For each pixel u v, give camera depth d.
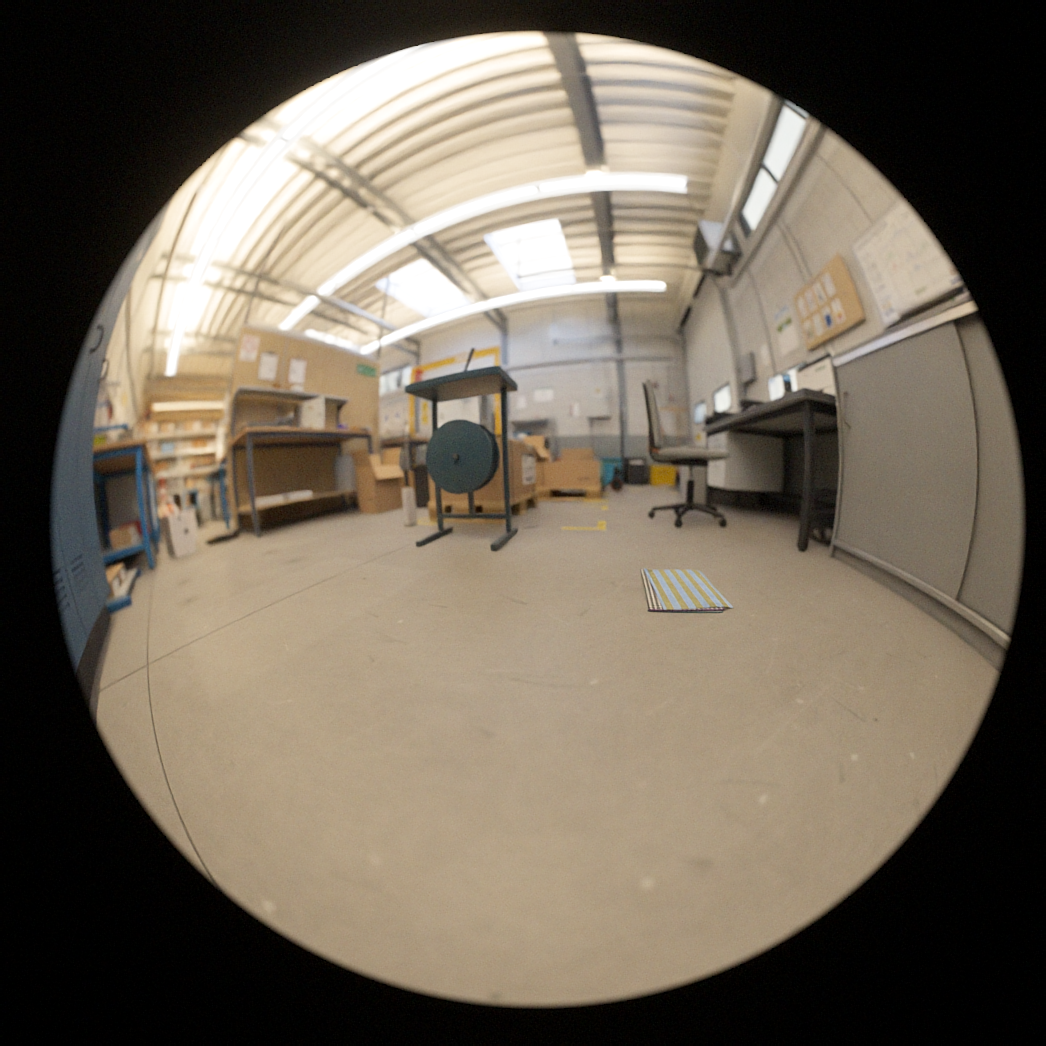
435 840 0.136
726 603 0.591
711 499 2.503
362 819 0.135
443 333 5.668
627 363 4.808
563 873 0.107
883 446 0.409
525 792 0.212
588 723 0.318
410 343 5.935
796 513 1.633
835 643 0.318
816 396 0.698
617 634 0.539
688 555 0.995
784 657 0.349
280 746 0.183
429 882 0.083
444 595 0.748
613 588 0.765
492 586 0.812
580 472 2.752
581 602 0.695
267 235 0.970
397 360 6.156
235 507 1.601
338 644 0.467
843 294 0.526
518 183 1.591
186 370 2.208
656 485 4.674
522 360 5.350
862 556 0.540
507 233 2.756
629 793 0.197
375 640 0.505
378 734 0.271
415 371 5.205
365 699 0.334
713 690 0.333
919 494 0.257
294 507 2.337
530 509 2.311
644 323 4.506
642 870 0.096
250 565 0.874
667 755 0.240
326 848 0.077
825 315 0.773
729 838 0.098
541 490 2.873
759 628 0.462
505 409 1.259
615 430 5.165
